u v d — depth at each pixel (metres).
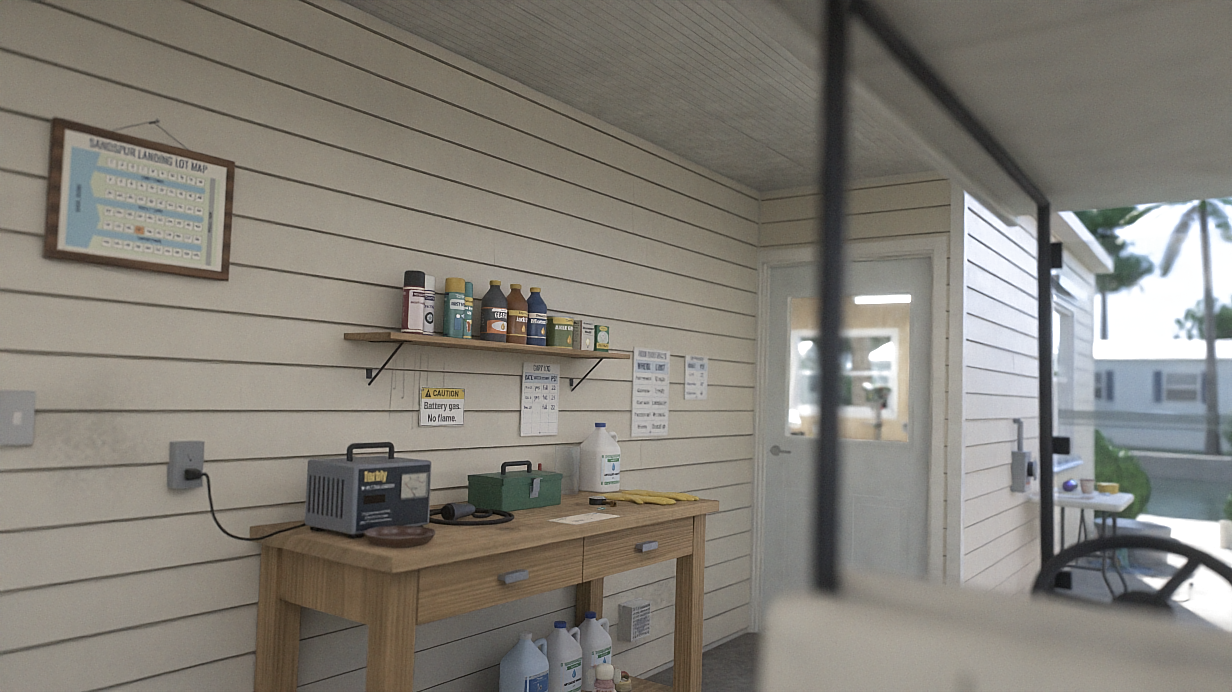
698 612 3.183
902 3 0.992
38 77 1.928
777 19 0.996
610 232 3.686
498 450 3.124
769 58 2.925
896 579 0.814
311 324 2.496
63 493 1.964
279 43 2.416
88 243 1.991
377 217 2.686
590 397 3.561
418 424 2.818
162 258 2.128
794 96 3.287
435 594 2.145
